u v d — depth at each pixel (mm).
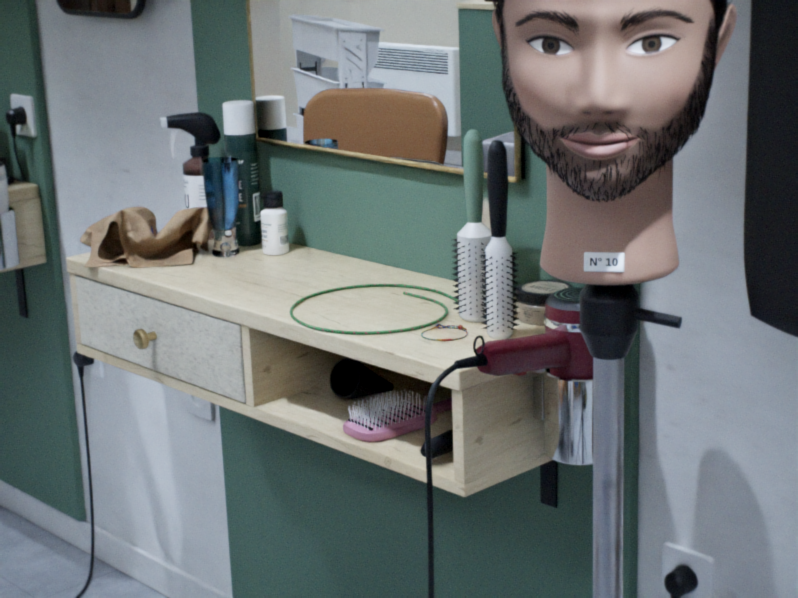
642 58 915
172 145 2465
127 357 2344
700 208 1861
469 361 1683
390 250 2281
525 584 2216
